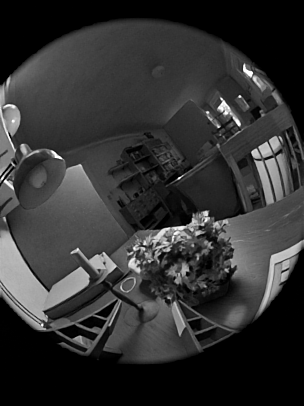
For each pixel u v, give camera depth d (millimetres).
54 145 1553
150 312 107
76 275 316
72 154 2091
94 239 525
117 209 2241
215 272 55
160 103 2375
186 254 89
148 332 62
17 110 201
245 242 120
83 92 995
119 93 1430
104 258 406
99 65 654
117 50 479
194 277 63
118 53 544
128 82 1245
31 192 187
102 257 430
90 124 1797
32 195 188
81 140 2056
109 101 1508
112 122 2186
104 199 2158
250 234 121
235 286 66
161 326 69
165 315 92
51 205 460
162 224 2362
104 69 767
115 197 2311
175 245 87
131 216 1928
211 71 1172
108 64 700
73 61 375
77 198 553
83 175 614
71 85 742
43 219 410
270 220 89
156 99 2120
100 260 371
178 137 1819
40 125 938
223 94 2023
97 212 587
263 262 52
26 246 294
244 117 1956
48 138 1292
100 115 1737
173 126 1758
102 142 2590
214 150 958
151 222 2123
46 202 448
